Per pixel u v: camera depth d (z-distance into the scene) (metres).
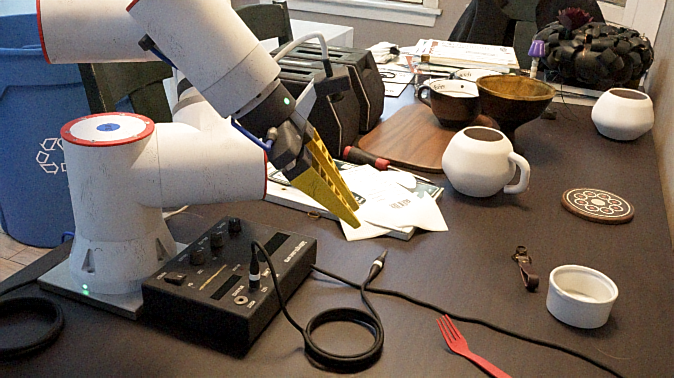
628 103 1.432
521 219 1.099
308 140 0.665
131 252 0.816
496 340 0.798
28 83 2.003
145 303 0.797
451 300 0.871
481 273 0.937
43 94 2.045
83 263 0.820
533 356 0.773
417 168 1.266
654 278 0.947
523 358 0.769
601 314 0.818
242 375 0.720
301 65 1.350
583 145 1.444
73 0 0.624
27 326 0.780
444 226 1.058
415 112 1.560
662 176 1.399
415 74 1.934
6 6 3.476
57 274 0.856
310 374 0.727
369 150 1.320
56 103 2.072
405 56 2.043
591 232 1.068
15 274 0.879
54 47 0.627
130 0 0.639
